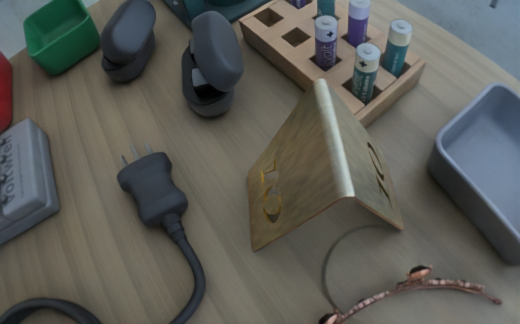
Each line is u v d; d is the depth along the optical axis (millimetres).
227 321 143
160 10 332
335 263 151
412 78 193
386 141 188
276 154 153
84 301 160
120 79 263
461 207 143
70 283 168
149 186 182
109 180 213
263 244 149
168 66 273
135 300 157
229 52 202
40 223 200
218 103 210
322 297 141
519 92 180
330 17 189
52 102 279
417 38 234
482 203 122
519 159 150
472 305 115
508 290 111
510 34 1237
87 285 166
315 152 115
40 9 331
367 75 171
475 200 127
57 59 286
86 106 265
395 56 183
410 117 193
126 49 237
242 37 276
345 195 94
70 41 284
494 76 194
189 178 202
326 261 152
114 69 253
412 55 198
